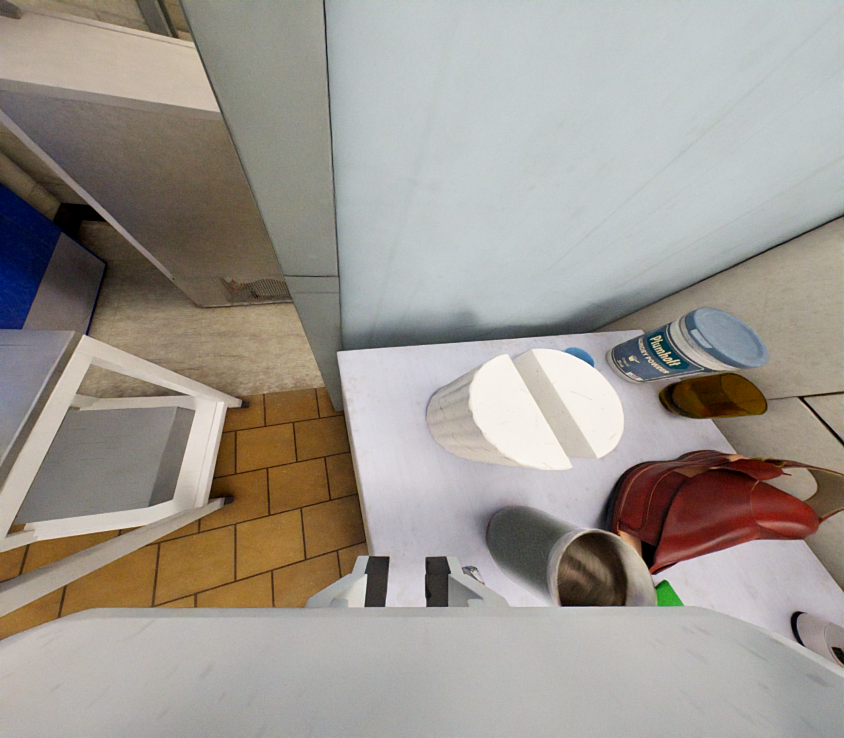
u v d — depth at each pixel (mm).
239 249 925
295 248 189
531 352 233
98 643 61
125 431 669
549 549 187
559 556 172
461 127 137
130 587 747
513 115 136
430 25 101
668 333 340
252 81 102
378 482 258
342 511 958
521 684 54
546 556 184
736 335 323
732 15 113
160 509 686
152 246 830
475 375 206
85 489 601
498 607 77
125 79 537
